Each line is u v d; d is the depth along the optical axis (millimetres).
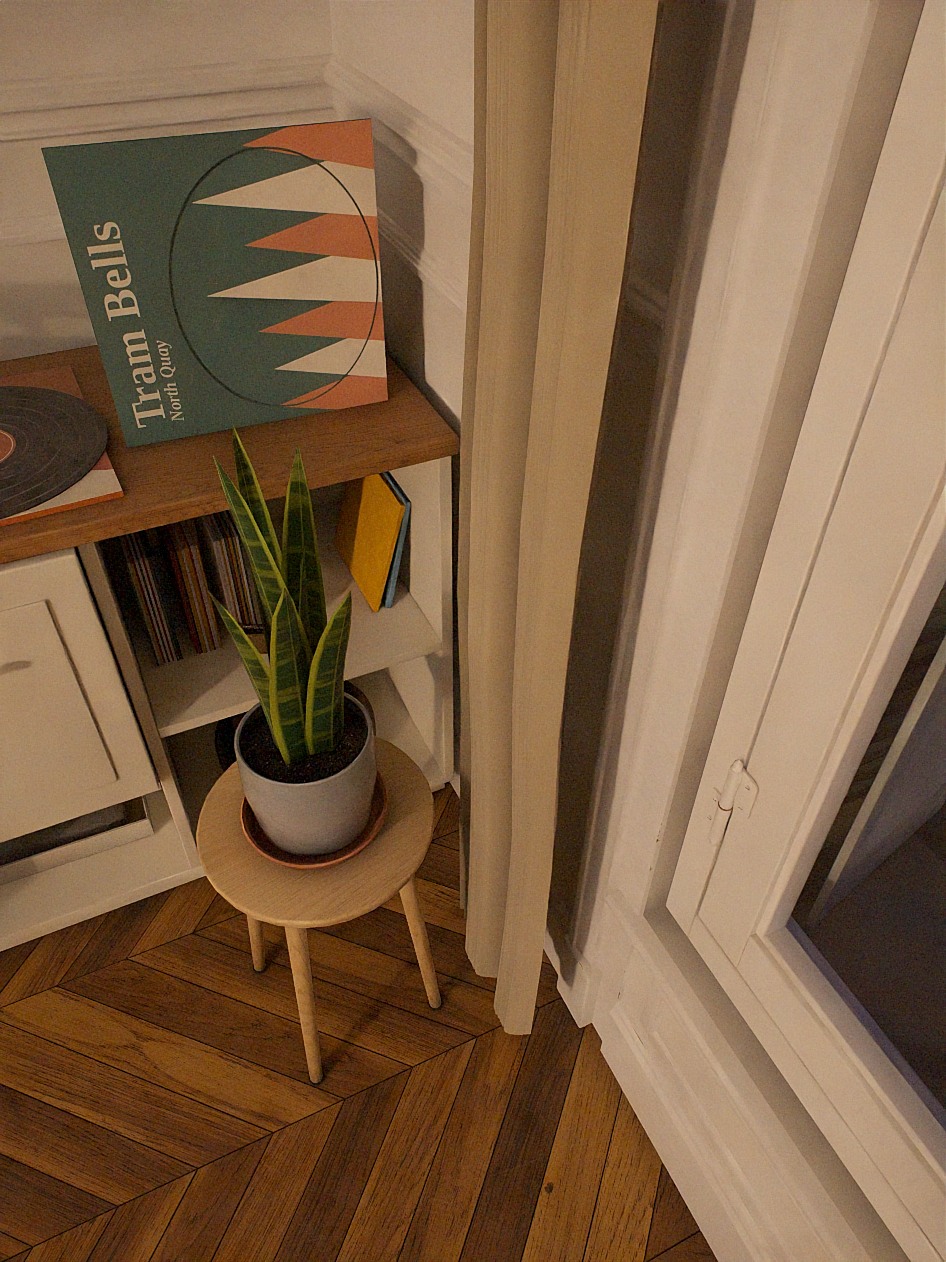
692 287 643
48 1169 1199
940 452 556
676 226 670
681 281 645
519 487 750
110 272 949
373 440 1095
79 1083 1276
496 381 691
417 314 1173
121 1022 1337
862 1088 828
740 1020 992
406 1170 1202
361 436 1102
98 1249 1137
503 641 867
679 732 864
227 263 986
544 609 730
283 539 875
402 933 1442
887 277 554
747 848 886
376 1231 1152
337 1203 1174
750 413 644
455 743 1562
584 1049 1316
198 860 1414
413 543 1329
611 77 481
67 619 1025
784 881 858
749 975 956
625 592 846
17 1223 1156
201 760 1573
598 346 582
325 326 1071
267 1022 1339
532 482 683
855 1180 880
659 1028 1133
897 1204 828
